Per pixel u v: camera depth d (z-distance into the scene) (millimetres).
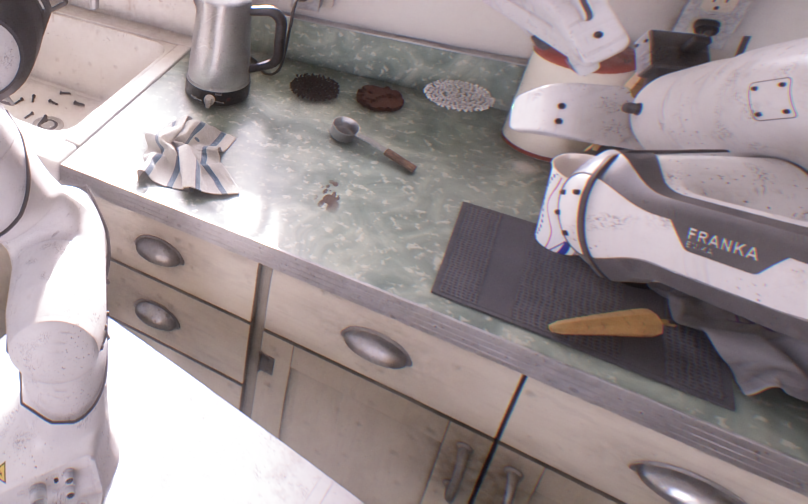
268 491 952
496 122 1393
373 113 1427
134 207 1240
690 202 497
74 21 1824
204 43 1401
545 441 1043
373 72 1531
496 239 1119
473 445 1116
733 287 464
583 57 656
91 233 811
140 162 1299
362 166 1280
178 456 990
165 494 949
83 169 1283
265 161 1296
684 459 949
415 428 1164
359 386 1187
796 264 430
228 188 1226
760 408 901
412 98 1472
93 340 714
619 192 546
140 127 1397
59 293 721
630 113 665
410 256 1092
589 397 939
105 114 1428
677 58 707
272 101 1471
